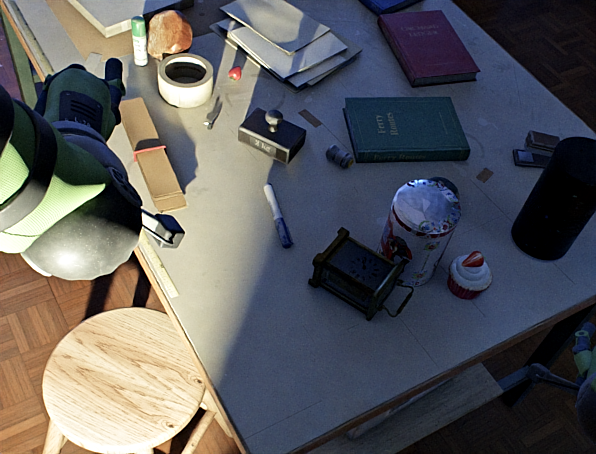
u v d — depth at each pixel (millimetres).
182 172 1238
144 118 1278
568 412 1890
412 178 1295
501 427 1841
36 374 1781
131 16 1446
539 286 1176
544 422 1864
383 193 1263
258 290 1106
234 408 983
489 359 1960
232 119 1333
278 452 953
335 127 1353
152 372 1338
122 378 1325
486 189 1299
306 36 1477
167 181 1193
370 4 1588
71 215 434
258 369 1023
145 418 1281
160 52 1365
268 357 1037
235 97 1372
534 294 1165
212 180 1234
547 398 1908
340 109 1386
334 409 1000
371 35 1544
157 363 1351
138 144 1239
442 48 1502
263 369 1024
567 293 1174
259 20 1493
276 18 1503
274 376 1020
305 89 1410
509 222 1256
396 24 1535
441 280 1160
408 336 1087
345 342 1068
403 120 1344
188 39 1366
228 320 1067
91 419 1269
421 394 1601
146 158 1221
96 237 440
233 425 969
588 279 1198
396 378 1041
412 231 1038
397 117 1347
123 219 451
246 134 1272
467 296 1133
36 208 389
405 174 1299
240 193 1224
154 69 1393
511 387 1710
